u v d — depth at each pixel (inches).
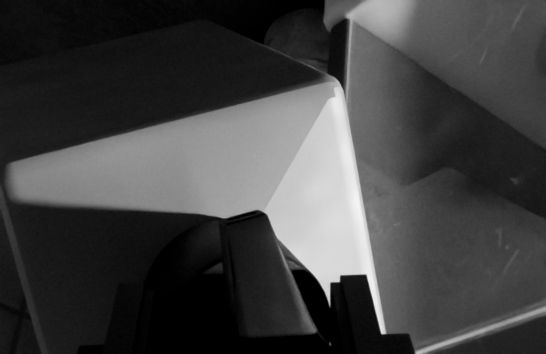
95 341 9.03
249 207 9.02
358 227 9.58
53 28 20.79
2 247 22.83
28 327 22.56
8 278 22.66
